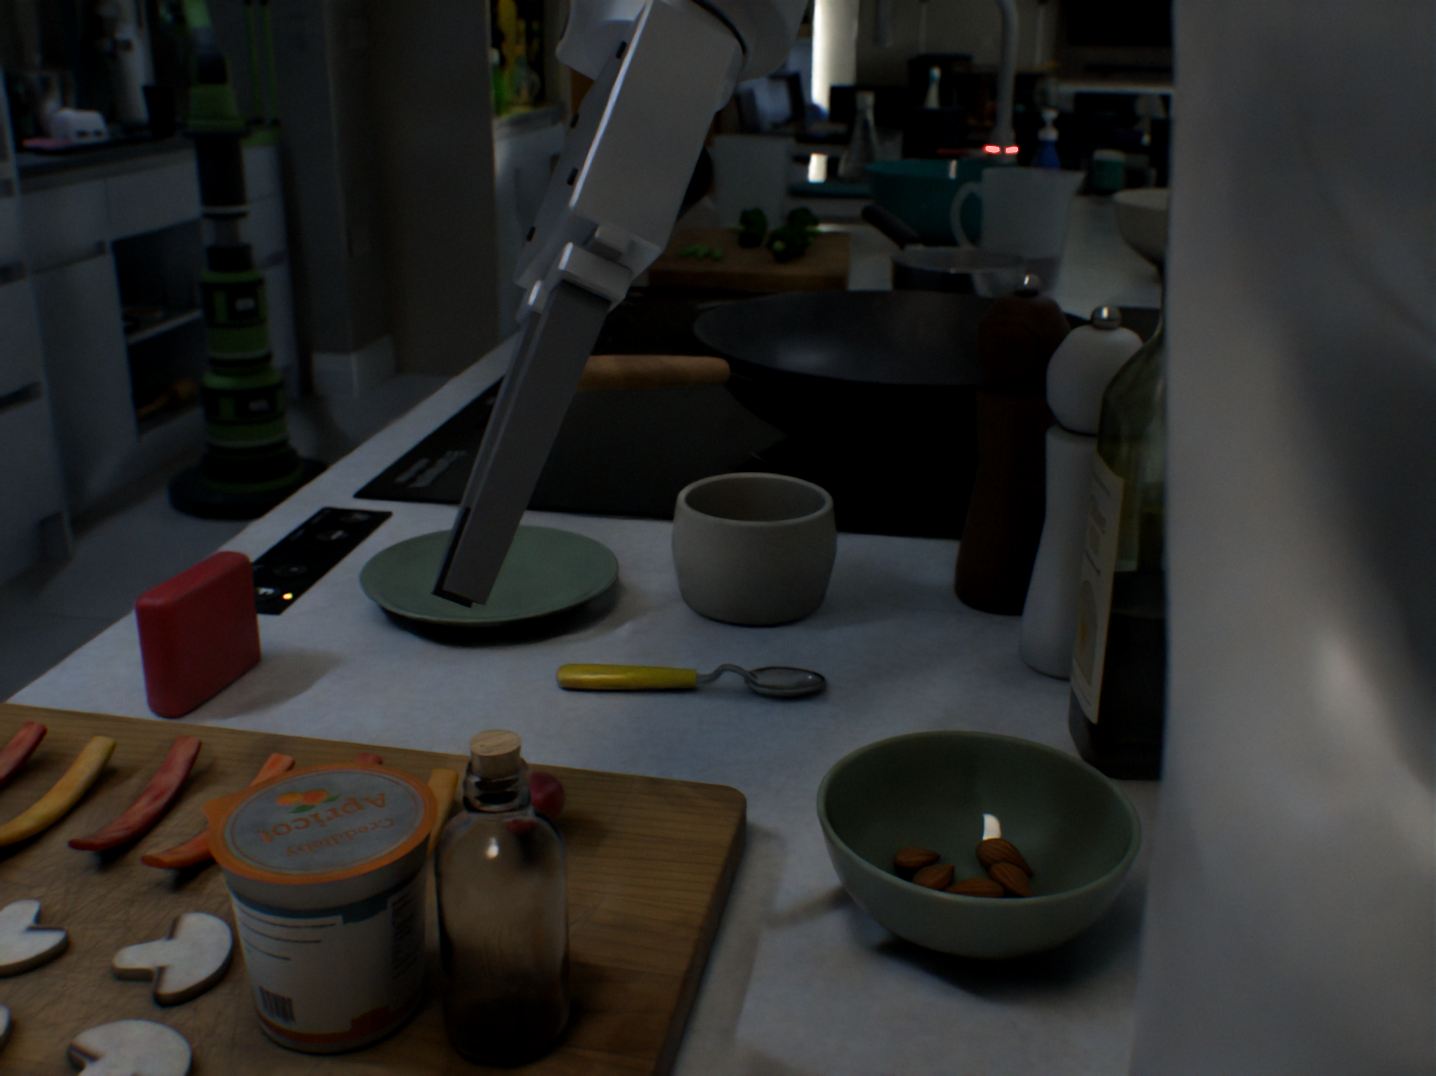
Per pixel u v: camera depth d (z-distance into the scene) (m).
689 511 0.787
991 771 0.579
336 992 0.425
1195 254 0.220
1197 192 0.218
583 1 0.539
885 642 0.777
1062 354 0.698
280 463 3.681
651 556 0.892
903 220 1.946
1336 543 0.202
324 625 0.786
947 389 0.947
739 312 1.189
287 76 4.406
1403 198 0.147
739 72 0.525
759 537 0.769
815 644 0.773
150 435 3.828
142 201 3.716
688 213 2.354
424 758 0.606
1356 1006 0.175
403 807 0.443
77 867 0.527
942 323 1.240
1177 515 0.219
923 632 0.790
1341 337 0.198
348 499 0.984
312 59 4.376
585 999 0.462
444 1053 0.437
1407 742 0.185
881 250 2.028
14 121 3.652
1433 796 0.179
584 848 0.544
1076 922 0.486
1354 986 0.175
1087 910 0.486
